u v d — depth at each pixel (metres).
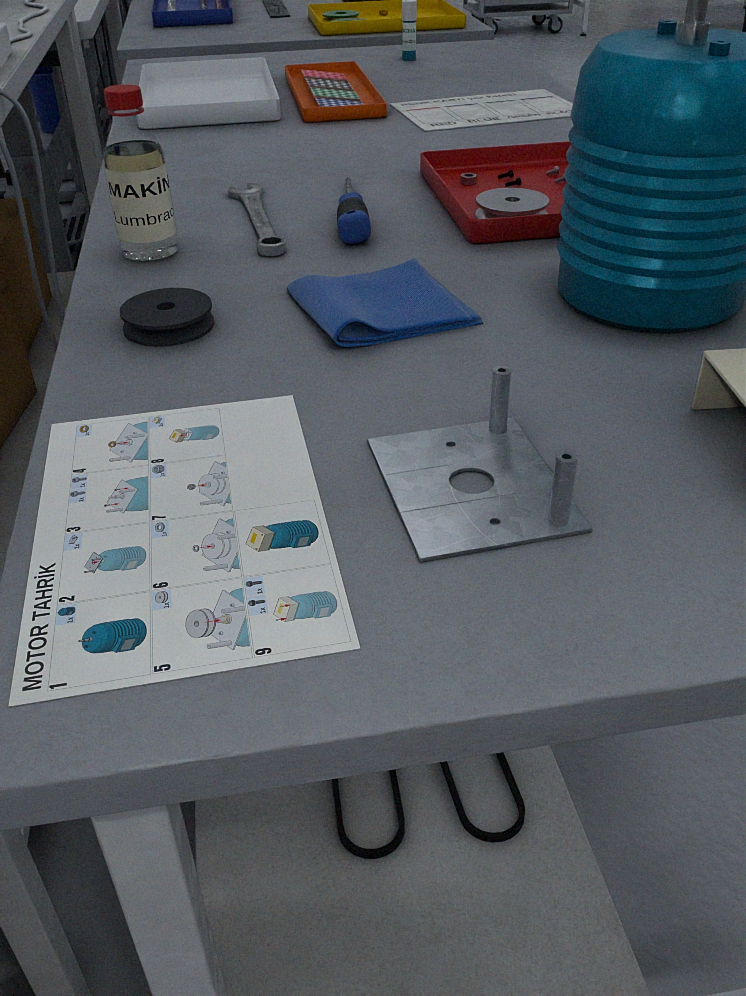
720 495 0.552
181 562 0.511
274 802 0.975
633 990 0.810
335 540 0.525
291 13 2.044
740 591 0.483
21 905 0.794
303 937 0.855
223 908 0.880
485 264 0.851
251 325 0.756
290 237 0.917
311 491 0.563
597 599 0.480
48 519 0.545
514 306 0.775
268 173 1.091
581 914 0.868
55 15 1.662
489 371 0.684
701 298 0.705
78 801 0.405
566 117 1.271
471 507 0.543
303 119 1.277
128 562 0.512
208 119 1.267
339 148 1.170
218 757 0.404
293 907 0.879
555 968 0.827
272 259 0.871
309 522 0.538
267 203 1.003
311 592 0.488
